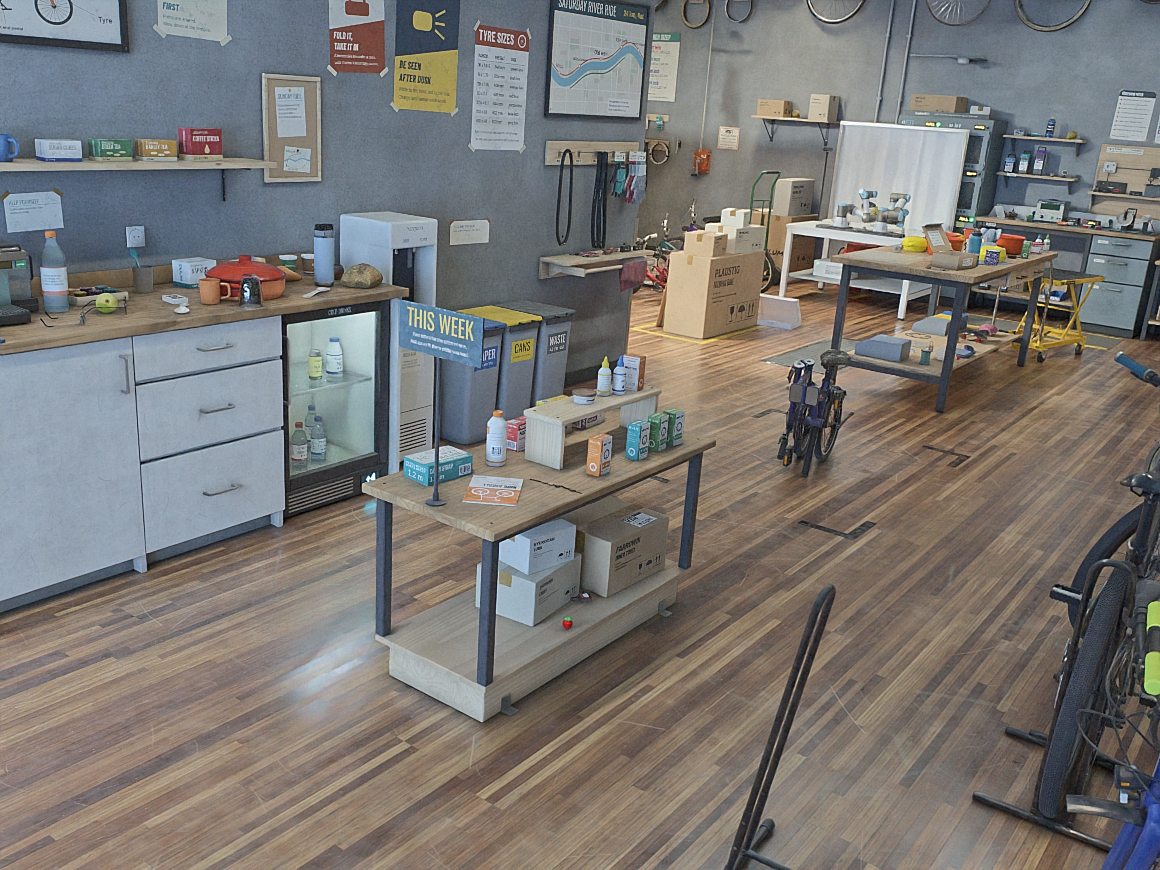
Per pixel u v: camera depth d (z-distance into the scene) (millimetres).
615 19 6069
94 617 3411
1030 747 3039
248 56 4247
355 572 3849
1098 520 4864
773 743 2266
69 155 3613
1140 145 9410
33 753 2719
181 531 3805
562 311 5686
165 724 2876
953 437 6007
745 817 2345
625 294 6849
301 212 4636
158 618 3432
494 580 2814
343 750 2815
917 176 10062
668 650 3445
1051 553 4447
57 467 3369
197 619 3442
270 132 4399
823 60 10985
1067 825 2661
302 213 4641
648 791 2731
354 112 4741
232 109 4245
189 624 3407
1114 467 5658
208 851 2416
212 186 4254
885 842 2598
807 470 5175
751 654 3455
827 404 5240
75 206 3826
